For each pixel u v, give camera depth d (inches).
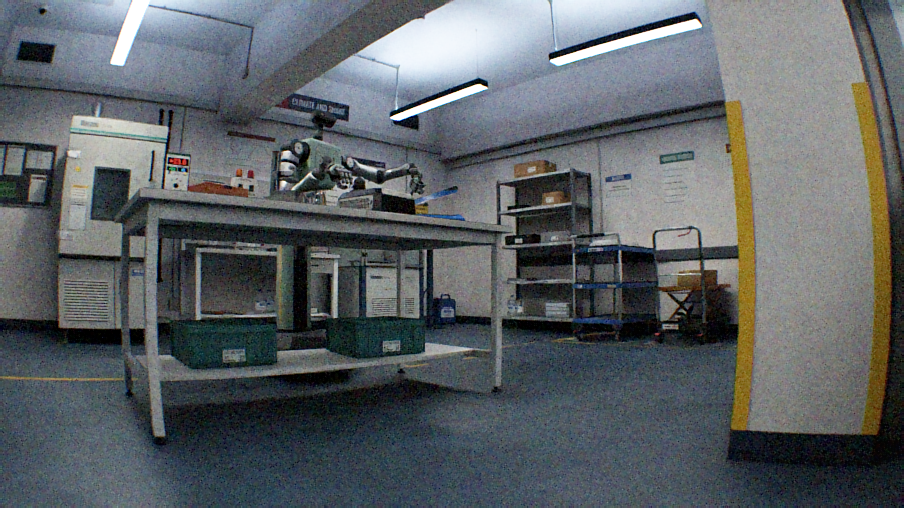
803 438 42.61
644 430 66.55
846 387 39.62
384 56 219.45
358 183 91.73
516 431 71.31
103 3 140.45
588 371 118.98
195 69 196.02
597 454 58.43
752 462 46.79
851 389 39.08
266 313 200.67
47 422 52.79
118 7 146.29
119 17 153.66
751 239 50.31
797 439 43.17
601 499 44.40
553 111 235.85
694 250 186.42
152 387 55.57
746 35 50.06
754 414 48.06
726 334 172.93
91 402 68.24
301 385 102.83
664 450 56.73
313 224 74.37
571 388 100.28
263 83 167.11
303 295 119.79
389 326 94.36
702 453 53.27
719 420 65.99
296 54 145.69
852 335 39.89
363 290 215.13
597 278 221.33
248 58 178.99
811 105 44.29
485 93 267.47
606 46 148.63
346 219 78.42
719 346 143.57
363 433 70.25
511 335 210.34
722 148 178.51
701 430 62.62
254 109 193.83
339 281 228.80
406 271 232.05
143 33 171.01
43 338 126.87
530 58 220.09
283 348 106.95
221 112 199.16
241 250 180.86
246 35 186.31
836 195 42.31
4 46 124.75
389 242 122.31
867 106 38.48
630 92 204.78
